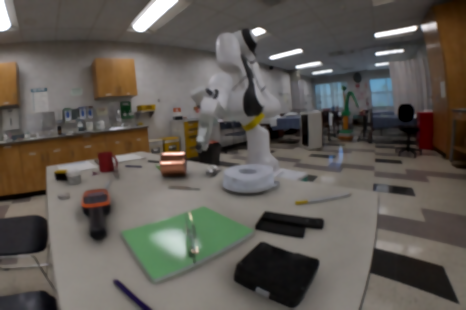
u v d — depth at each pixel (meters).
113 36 3.583
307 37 3.318
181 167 0.782
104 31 3.314
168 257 0.305
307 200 0.381
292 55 4.900
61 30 3.002
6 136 2.904
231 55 0.698
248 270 0.209
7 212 2.178
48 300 0.484
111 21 2.966
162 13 2.890
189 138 3.975
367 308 0.258
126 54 3.961
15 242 0.823
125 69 3.609
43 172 2.822
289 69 6.761
